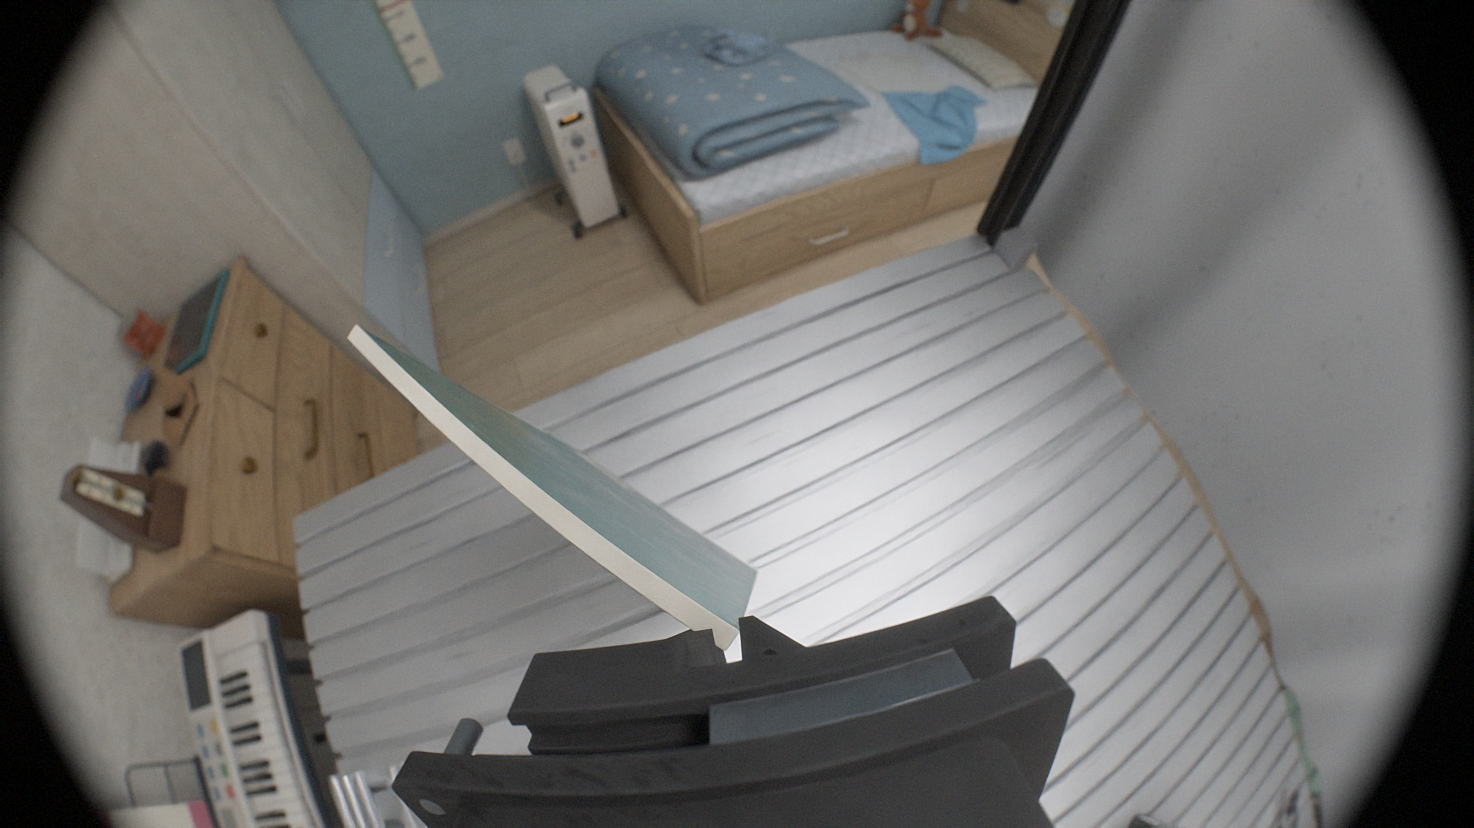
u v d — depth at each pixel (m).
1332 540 0.237
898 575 0.407
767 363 0.507
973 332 0.517
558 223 1.862
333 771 0.740
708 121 1.150
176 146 0.464
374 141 1.352
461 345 1.611
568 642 0.401
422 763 0.054
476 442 0.135
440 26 1.144
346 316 1.056
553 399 0.499
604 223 1.842
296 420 0.805
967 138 1.429
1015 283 0.549
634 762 0.054
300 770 0.453
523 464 0.147
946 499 0.435
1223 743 0.279
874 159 1.393
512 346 1.595
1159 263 0.387
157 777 0.309
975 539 0.416
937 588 0.399
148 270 0.577
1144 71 0.295
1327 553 0.243
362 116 1.246
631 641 0.391
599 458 0.468
